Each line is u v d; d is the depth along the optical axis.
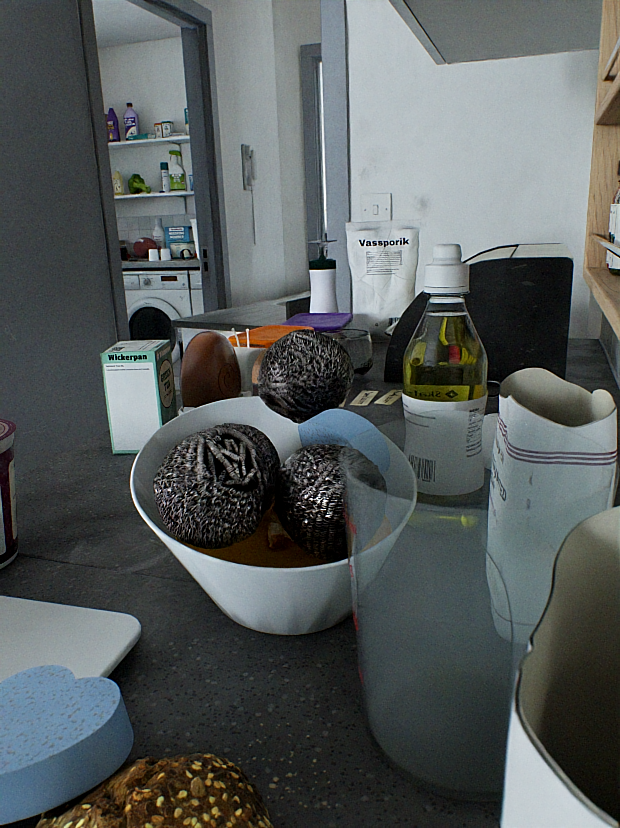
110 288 2.401
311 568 0.372
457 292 0.488
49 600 0.462
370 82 1.756
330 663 0.386
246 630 0.420
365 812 0.288
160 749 0.327
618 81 0.454
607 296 0.474
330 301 1.368
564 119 1.636
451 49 1.104
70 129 1.996
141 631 0.423
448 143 1.737
